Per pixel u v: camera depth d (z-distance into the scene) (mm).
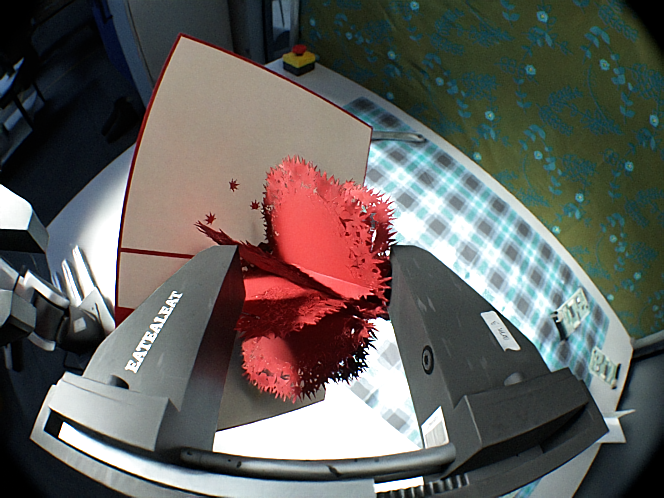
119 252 121
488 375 60
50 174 1402
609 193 385
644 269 369
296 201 132
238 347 178
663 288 324
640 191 310
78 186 1371
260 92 162
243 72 151
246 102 157
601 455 453
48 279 1098
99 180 545
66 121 1657
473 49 434
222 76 142
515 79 415
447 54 486
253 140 165
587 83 295
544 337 469
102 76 1953
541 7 258
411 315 87
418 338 80
